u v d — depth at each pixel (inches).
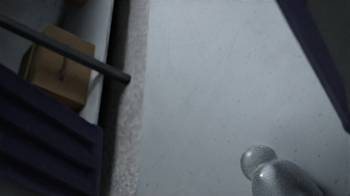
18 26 77.41
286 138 6.02
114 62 98.33
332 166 5.27
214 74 7.97
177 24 9.86
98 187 2.82
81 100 86.22
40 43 79.87
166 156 8.20
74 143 2.81
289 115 6.14
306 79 6.14
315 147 5.58
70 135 2.81
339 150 5.28
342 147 5.26
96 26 99.37
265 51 7.07
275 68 6.73
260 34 7.34
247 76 7.20
